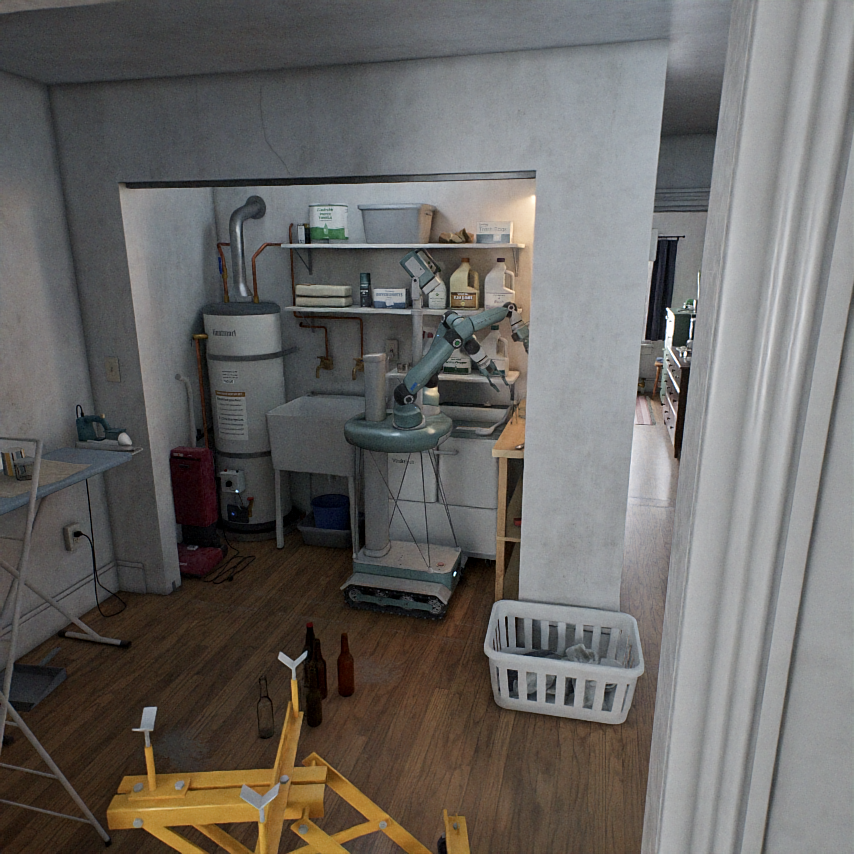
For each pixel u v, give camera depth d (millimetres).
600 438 2657
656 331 8183
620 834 2050
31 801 2181
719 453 608
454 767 2309
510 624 2891
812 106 524
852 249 541
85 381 3212
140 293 3109
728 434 601
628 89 2319
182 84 2736
